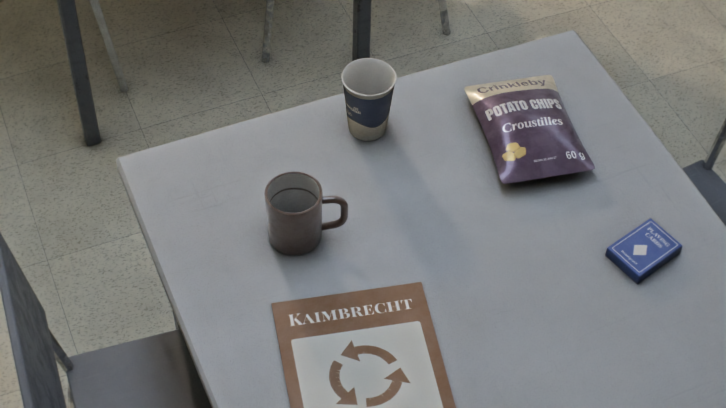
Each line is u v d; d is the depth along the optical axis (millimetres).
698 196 1865
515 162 1854
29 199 2801
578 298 1737
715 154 2260
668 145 2953
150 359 1993
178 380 1969
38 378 1618
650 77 3105
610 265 1776
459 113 1967
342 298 1724
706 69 3131
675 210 1846
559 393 1635
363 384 1634
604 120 1965
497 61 2047
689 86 3088
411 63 3115
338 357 1661
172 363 1989
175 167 1880
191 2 3253
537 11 3258
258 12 3230
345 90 1856
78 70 2726
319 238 1780
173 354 2000
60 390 1757
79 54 2694
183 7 3239
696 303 1734
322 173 1878
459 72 2028
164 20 3205
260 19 3213
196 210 1826
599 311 1723
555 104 1926
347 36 3176
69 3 2582
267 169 1881
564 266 1773
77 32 2648
